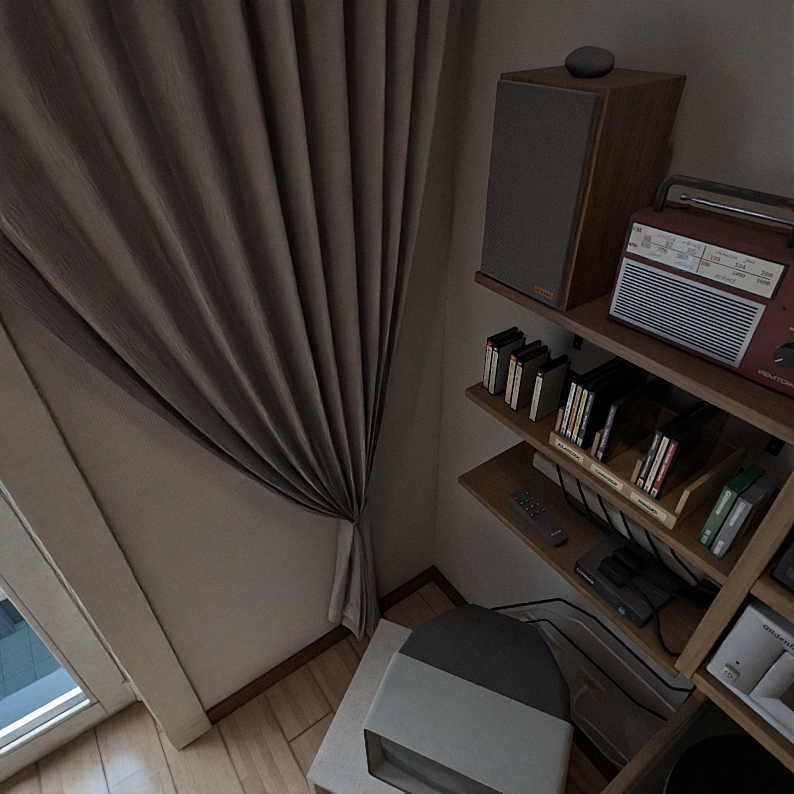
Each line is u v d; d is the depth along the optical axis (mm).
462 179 1136
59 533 1008
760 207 703
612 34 778
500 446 1375
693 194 765
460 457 1559
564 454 882
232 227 821
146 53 680
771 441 798
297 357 1064
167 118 734
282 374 1020
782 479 810
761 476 694
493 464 1204
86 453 983
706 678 543
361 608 1711
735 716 526
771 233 596
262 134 768
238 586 1413
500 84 702
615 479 809
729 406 610
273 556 1436
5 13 586
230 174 849
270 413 1087
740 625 488
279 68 755
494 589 1681
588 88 618
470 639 1105
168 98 708
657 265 657
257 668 1656
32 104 625
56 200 740
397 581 1902
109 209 728
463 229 1191
